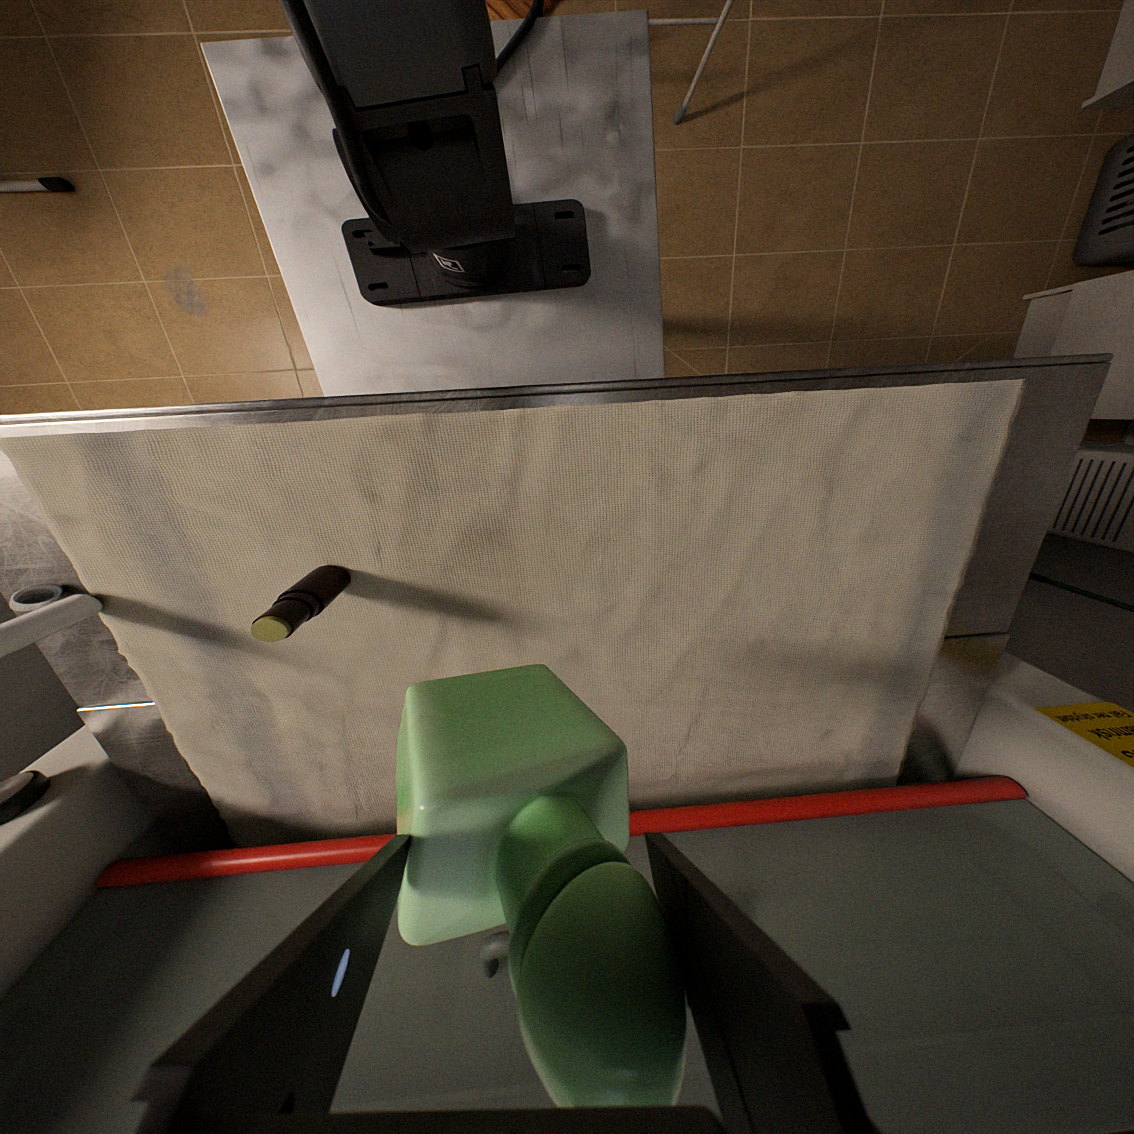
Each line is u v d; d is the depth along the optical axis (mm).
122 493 206
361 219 239
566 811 88
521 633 251
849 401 209
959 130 858
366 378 281
